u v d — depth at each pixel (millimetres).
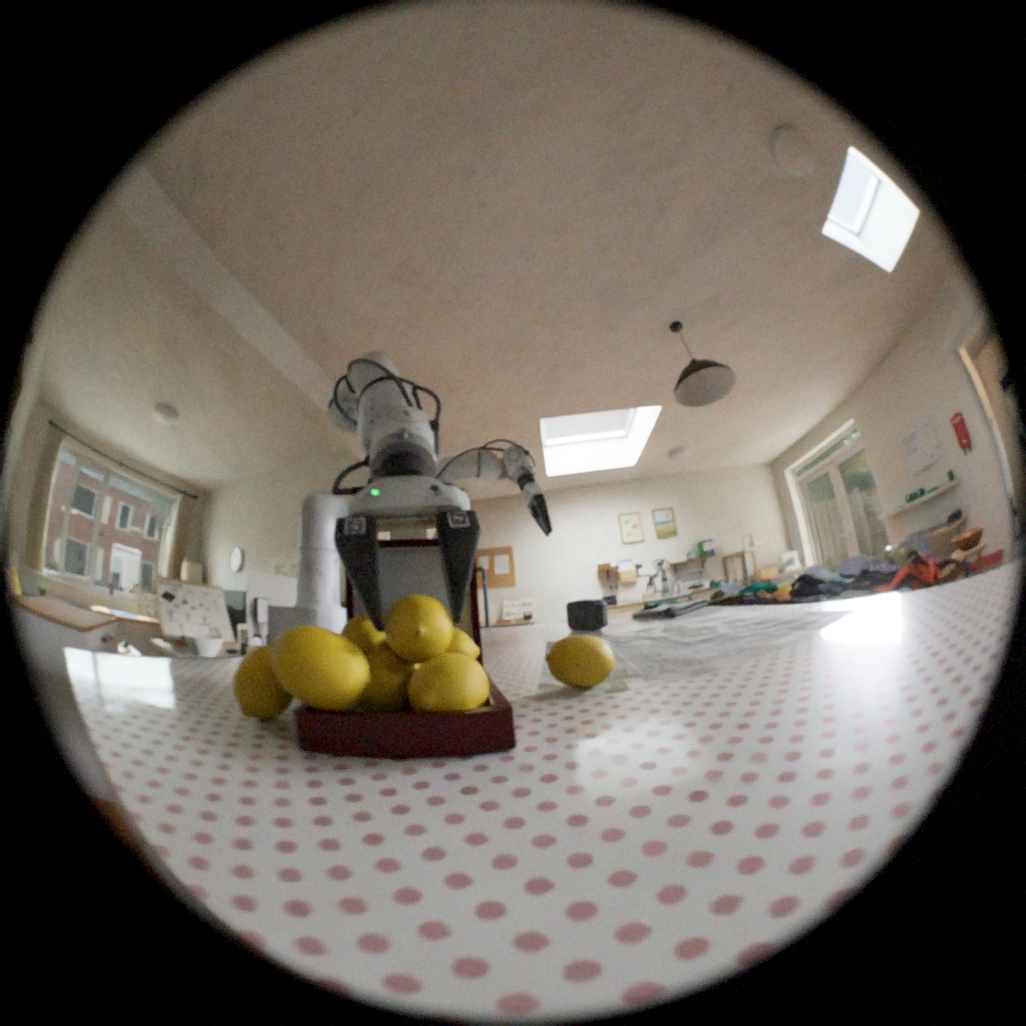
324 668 145
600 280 1456
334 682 145
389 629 200
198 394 1649
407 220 1020
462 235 1153
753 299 1410
